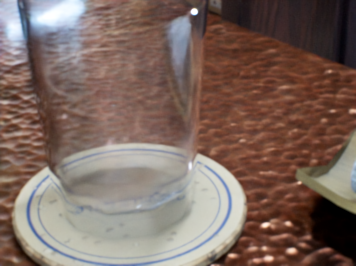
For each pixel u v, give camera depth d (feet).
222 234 1.099
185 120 1.372
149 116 1.386
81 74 1.514
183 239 1.093
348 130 1.333
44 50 1.598
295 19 5.553
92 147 1.313
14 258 1.098
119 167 1.234
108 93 1.454
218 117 1.377
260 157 1.276
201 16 1.706
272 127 1.346
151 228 1.113
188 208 1.147
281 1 5.584
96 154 1.265
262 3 5.709
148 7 1.751
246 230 1.132
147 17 1.709
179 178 1.207
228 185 1.189
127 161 1.247
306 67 1.512
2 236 1.136
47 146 1.319
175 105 1.413
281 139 1.316
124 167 1.234
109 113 1.397
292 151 1.287
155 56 1.565
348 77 1.476
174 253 1.070
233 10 5.890
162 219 1.129
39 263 1.080
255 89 1.450
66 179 1.213
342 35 5.383
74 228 1.118
